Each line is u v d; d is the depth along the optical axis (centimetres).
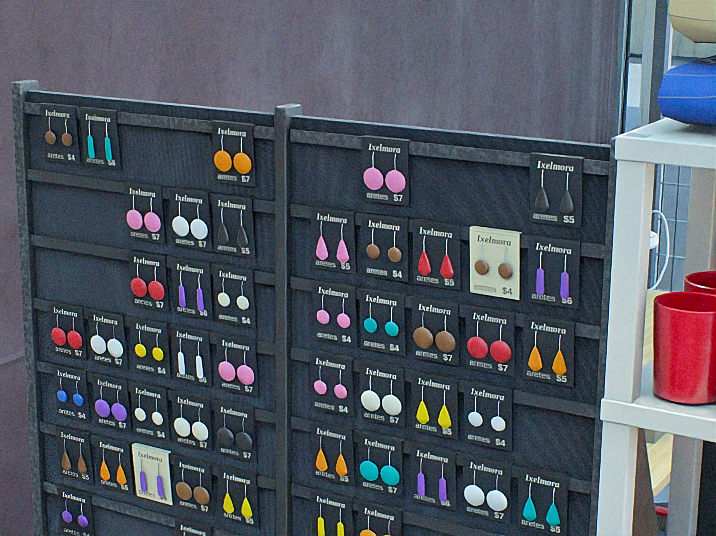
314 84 297.9
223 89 269.3
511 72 383.6
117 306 157.2
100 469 163.2
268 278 145.1
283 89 287.4
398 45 326.8
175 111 147.4
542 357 131.2
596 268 127.1
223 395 152.2
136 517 162.5
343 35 305.8
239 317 148.4
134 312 156.1
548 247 128.2
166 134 148.7
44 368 164.2
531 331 130.9
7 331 227.8
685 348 120.0
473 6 357.1
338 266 140.8
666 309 120.2
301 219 142.2
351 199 138.7
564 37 411.4
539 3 393.3
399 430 141.6
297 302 144.6
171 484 158.7
